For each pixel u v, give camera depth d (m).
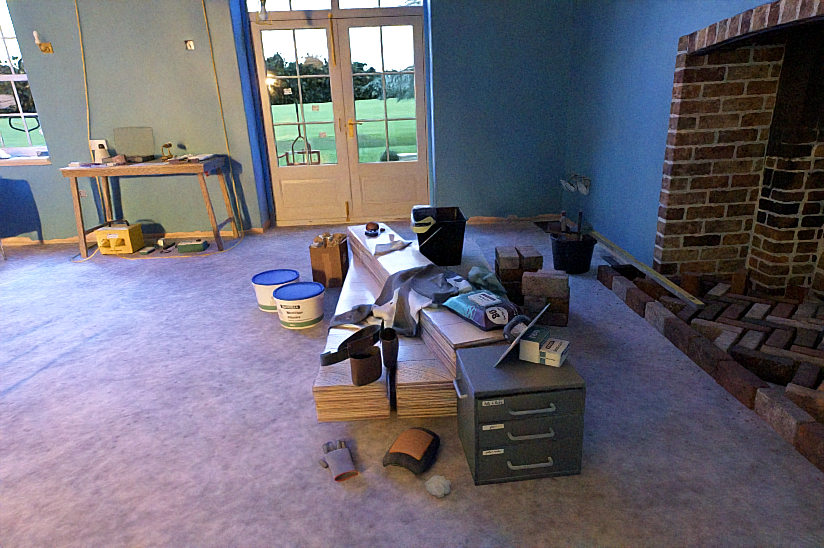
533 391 1.681
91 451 2.055
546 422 1.720
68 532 1.670
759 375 2.335
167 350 2.879
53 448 2.088
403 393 2.049
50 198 5.256
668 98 3.257
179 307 3.499
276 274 3.467
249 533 1.622
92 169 4.541
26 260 4.800
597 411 2.156
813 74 2.860
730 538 1.538
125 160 4.680
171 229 5.391
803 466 1.815
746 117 3.125
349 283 3.194
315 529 1.623
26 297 3.827
